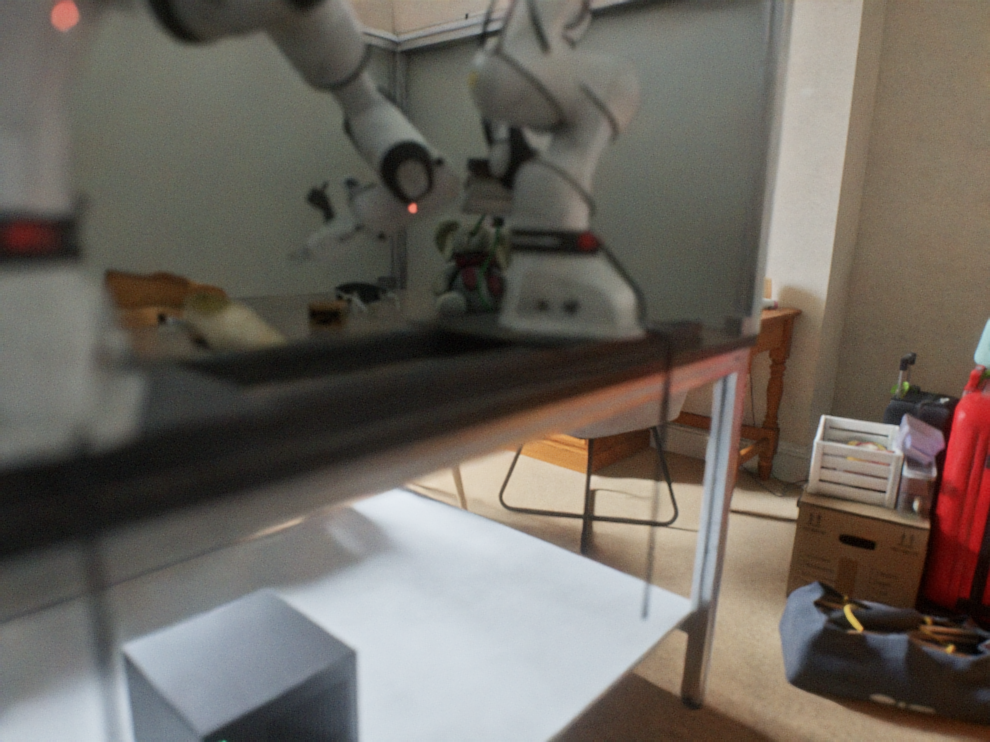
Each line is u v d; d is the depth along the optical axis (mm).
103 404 464
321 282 1803
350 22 846
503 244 1554
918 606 1917
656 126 1396
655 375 1011
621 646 1317
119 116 1361
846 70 2535
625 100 924
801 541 1901
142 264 1447
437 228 1503
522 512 2497
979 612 1697
